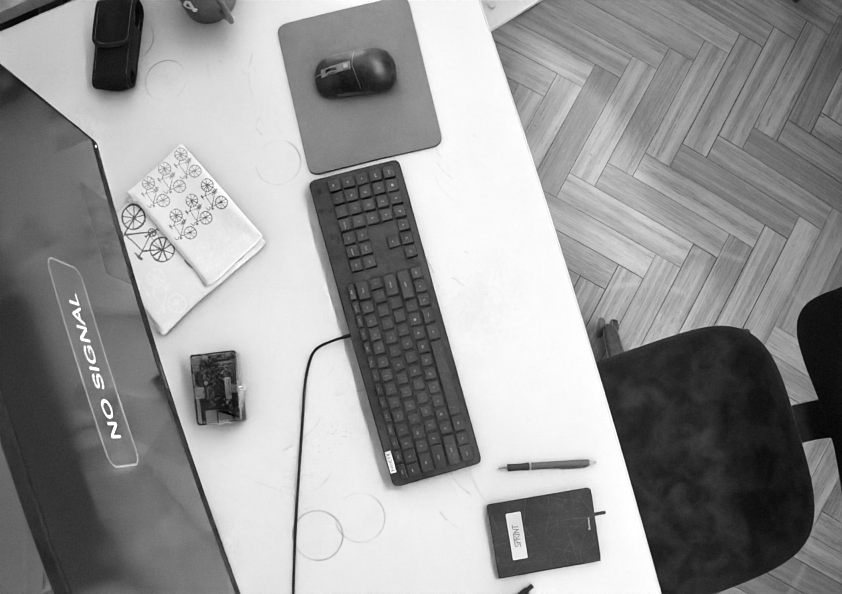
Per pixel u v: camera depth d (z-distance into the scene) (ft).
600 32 5.311
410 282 3.117
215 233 3.055
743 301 5.638
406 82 3.049
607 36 5.318
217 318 3.147
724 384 4.091
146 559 2.091
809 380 5.746
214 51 2.992
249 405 3.203
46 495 1.643
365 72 2.927
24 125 1.976
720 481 4.153
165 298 3.084
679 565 4.199
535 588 3.376
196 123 3.031
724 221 5.550
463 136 3.107
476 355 3.231
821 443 5.816
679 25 5.332
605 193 5.477
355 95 3.045
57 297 1.964
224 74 3.009
